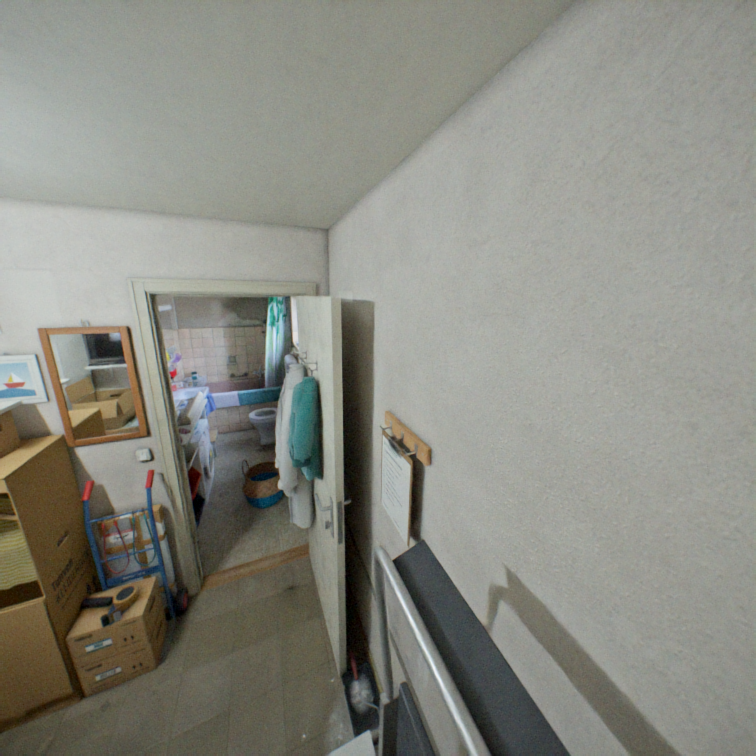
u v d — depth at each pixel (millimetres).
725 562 293
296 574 2066
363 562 1562
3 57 482
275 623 1756
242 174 954
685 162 297
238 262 1586
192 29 429
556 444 458
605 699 417
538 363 477
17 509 1150
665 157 311
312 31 430
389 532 1170
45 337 1332
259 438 4006
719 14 267
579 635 447
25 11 402
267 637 1684
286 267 1687
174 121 662
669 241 314
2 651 1215
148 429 1600
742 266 267
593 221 382
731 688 295
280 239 1641
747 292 266
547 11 393
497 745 311
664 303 322
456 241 644
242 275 1608
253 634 1698
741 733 291
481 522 641
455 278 658
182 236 1463
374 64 491
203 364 4444
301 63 491
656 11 307
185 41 450
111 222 1347
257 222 1578
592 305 392
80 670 1378
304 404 1281
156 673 1517
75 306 1365
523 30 423
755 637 278
